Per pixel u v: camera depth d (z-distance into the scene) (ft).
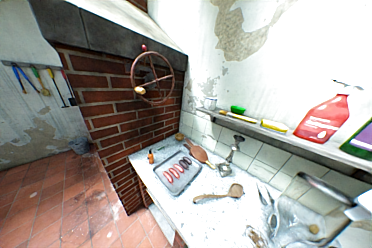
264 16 1.439
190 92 2.909
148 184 1.766
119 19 1.495
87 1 1.243
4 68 3.229
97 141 1.711
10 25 3.038
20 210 2.909
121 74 1.629
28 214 2.859
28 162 4.445
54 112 4.583
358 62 1.025
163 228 2.946
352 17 0.975
